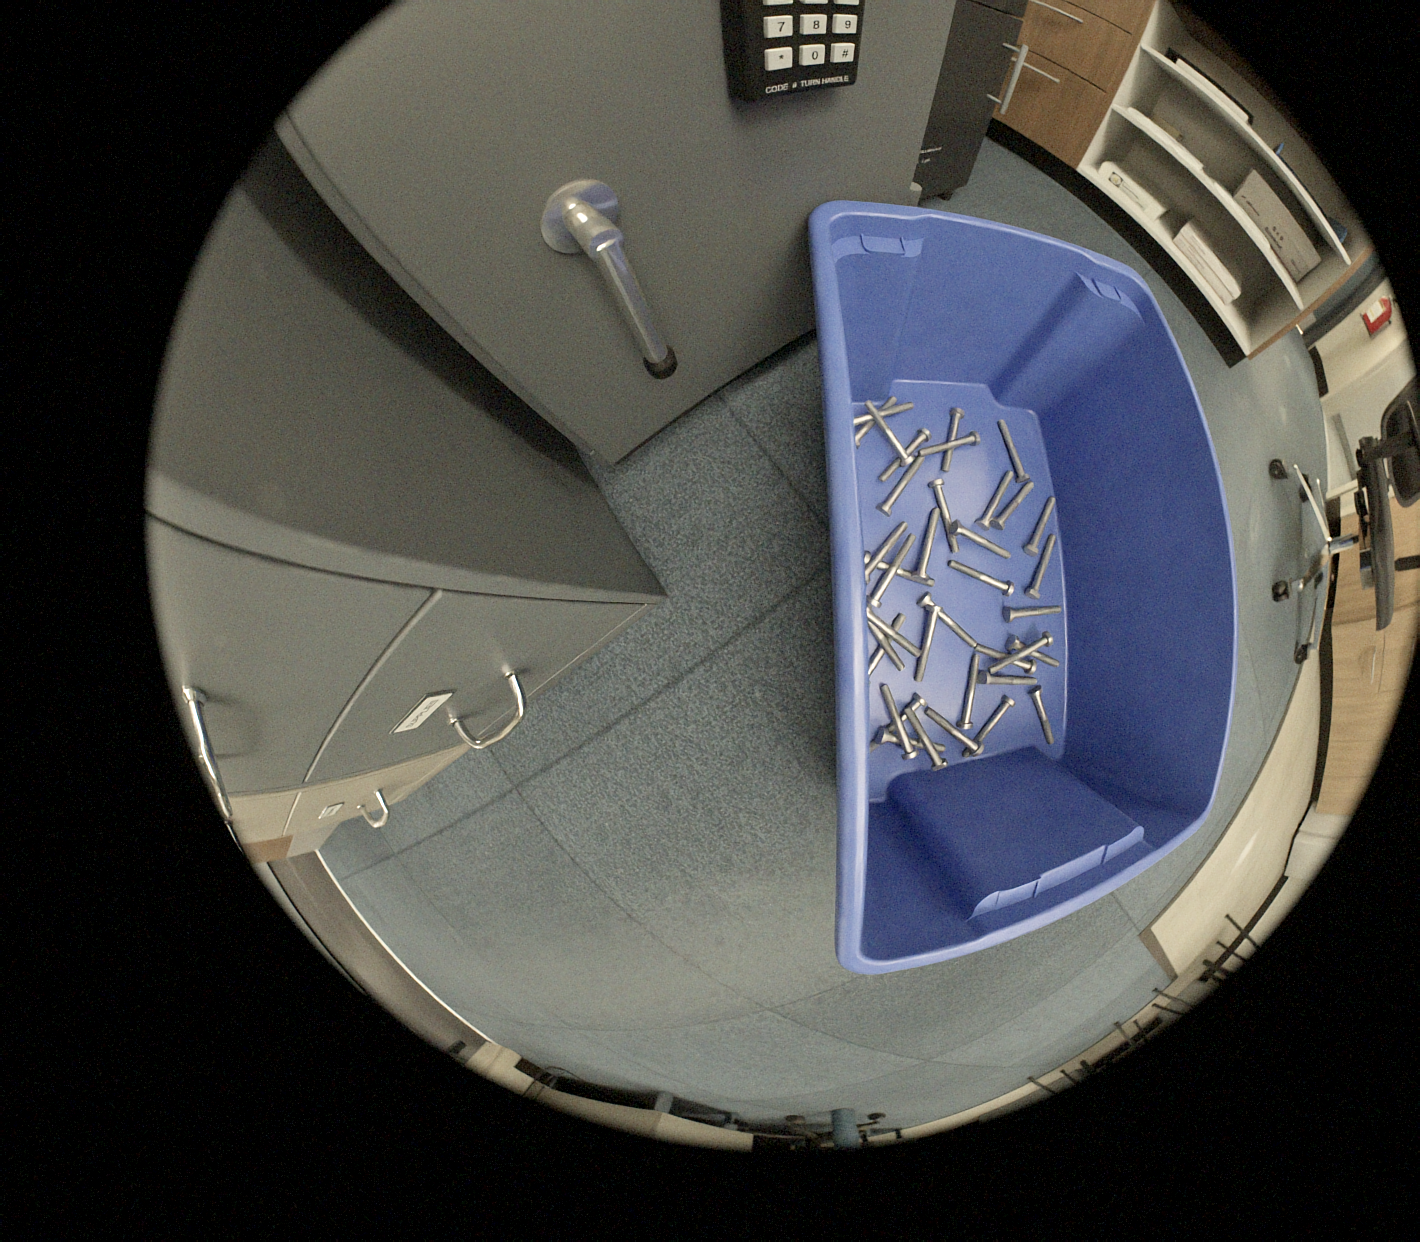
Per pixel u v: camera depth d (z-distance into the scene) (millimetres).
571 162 143
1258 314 494
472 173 107
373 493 100
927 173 537
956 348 470
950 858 243
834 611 224
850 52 131
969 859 230
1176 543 287
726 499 508
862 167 276
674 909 366
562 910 347
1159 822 186
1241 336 498
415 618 133
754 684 455
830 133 223
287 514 50
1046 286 346
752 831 406
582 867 378
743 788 422
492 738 268
